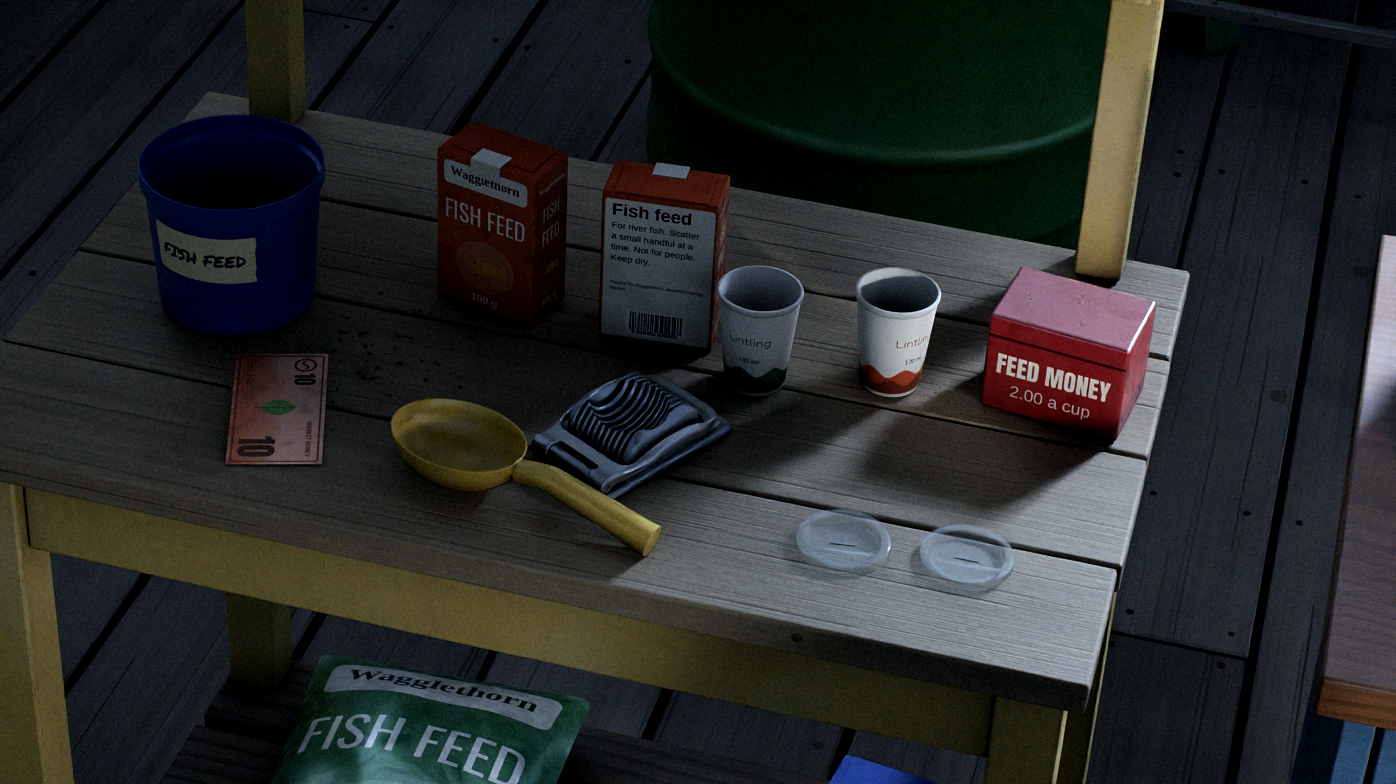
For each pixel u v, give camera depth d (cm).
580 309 207.7
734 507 189.3
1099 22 322.0
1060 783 238.5
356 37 403.2
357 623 299.4
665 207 197.8
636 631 187.2
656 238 199.3
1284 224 374.8
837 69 316.5
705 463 193.2
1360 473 185.7
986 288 212.8
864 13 312.0
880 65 315.1
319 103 389.7
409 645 296.9
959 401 200.7
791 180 326.2
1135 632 304.6
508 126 385.0
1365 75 409.6
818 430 197.0
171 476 188.8
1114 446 197.3
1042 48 317.8
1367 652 170.9
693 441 193.8
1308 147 391.9
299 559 191.5
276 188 207.9
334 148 224.4
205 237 196.9
